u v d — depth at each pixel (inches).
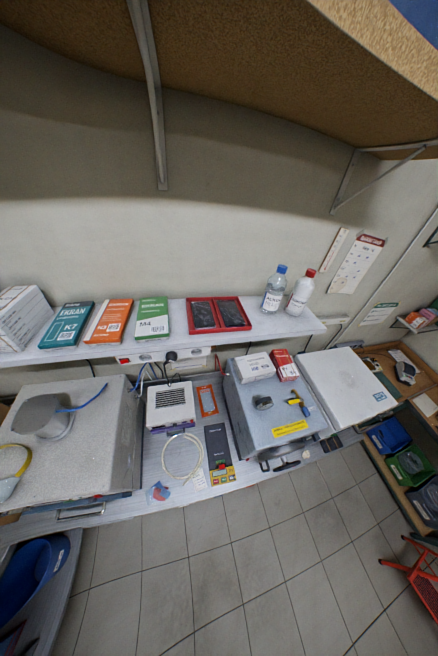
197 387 42.25
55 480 16.30
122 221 16.81
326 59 6.62
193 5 5.66
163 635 30.26
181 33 6.56
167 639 30.03
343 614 34.20
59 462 17.58
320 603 35.01
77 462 17.97
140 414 32.91
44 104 9.75
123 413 24.56
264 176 16.79
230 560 39.83
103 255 18.70
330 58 6.55
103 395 24.32
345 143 15.47
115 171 13.63
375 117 9.73
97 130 11.30
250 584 36.63
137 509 24.94
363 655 31.48
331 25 5.54
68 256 17.62
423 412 43.66
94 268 19.44
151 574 36.06
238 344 38.36
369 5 5.50
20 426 15.92
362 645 32.10
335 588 36.85
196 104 11.61
